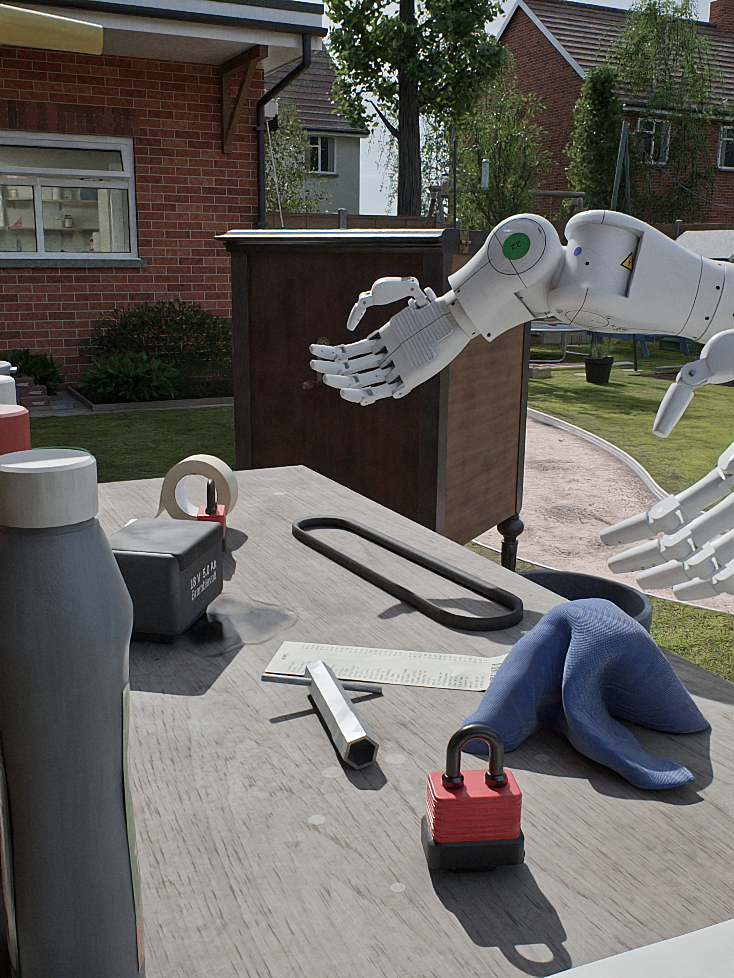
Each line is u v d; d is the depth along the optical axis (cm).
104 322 827.6
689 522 51.2
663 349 1249.8
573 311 93.4
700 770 60.4
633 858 51.5
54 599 35.0
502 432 265.1
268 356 247.8
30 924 37.4
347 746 59.4
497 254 95.0
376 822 54.5
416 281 101.8
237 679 72.8
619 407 764.1
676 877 49.9
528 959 43.9
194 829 53.7
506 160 938.7
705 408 763.6
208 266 856.5
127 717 38.0
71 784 36.5
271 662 75.5
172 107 814.0
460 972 43.1
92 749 36.4
